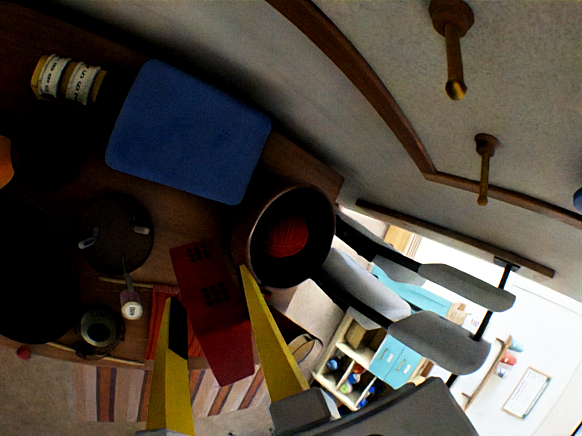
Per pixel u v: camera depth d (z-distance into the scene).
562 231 0.196
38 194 0.191
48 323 0.201
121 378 1.050
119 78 0.216
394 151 0.300
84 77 0.156
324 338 2.204
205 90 0.222
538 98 0.073
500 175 0.169
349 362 2.454
